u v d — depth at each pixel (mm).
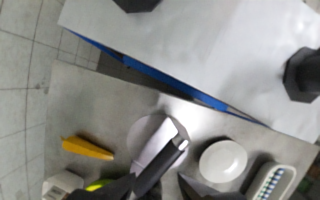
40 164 694
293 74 274
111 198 58
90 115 206
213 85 299
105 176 229
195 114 197
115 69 1053
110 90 196
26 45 432
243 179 216
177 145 126
